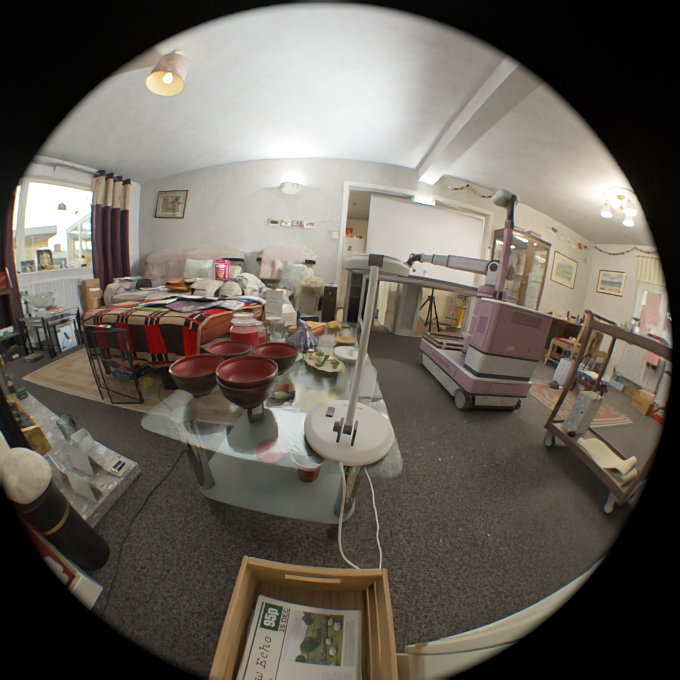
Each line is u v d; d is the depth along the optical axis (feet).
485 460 2.398
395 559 1.315
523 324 2.879
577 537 0.931
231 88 3.059
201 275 7.668
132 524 1.198
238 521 1.558
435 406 3.797
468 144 3.917
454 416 3.478
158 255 8.226
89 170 4.464
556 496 1.560
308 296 6.098
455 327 12.187
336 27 1.387
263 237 8.525
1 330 2.303
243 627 0.655
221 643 0.401
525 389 3.283
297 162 7.224
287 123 4.871
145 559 0.967
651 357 2.898
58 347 3.842
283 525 1.595
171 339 2.676
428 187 7.099
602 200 3.023
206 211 8.200
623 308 4.799
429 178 6.579
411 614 0.852
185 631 0.570
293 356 1.700
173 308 2.994
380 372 5.195
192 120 4.061
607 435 2.355
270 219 8.106
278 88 3.282
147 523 1.269
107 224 6.319
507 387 3.288
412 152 5.769
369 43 1.740
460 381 3.710
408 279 5.598
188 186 7.750
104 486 1.304
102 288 6.868
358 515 1.751
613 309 5.464
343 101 3.769
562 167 3.115
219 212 8.201
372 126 4.749
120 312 2.796
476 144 4.231
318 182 7.505
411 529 1.585
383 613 0.647
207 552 1.215
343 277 15.548
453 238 7.354
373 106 3.826
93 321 2.734
